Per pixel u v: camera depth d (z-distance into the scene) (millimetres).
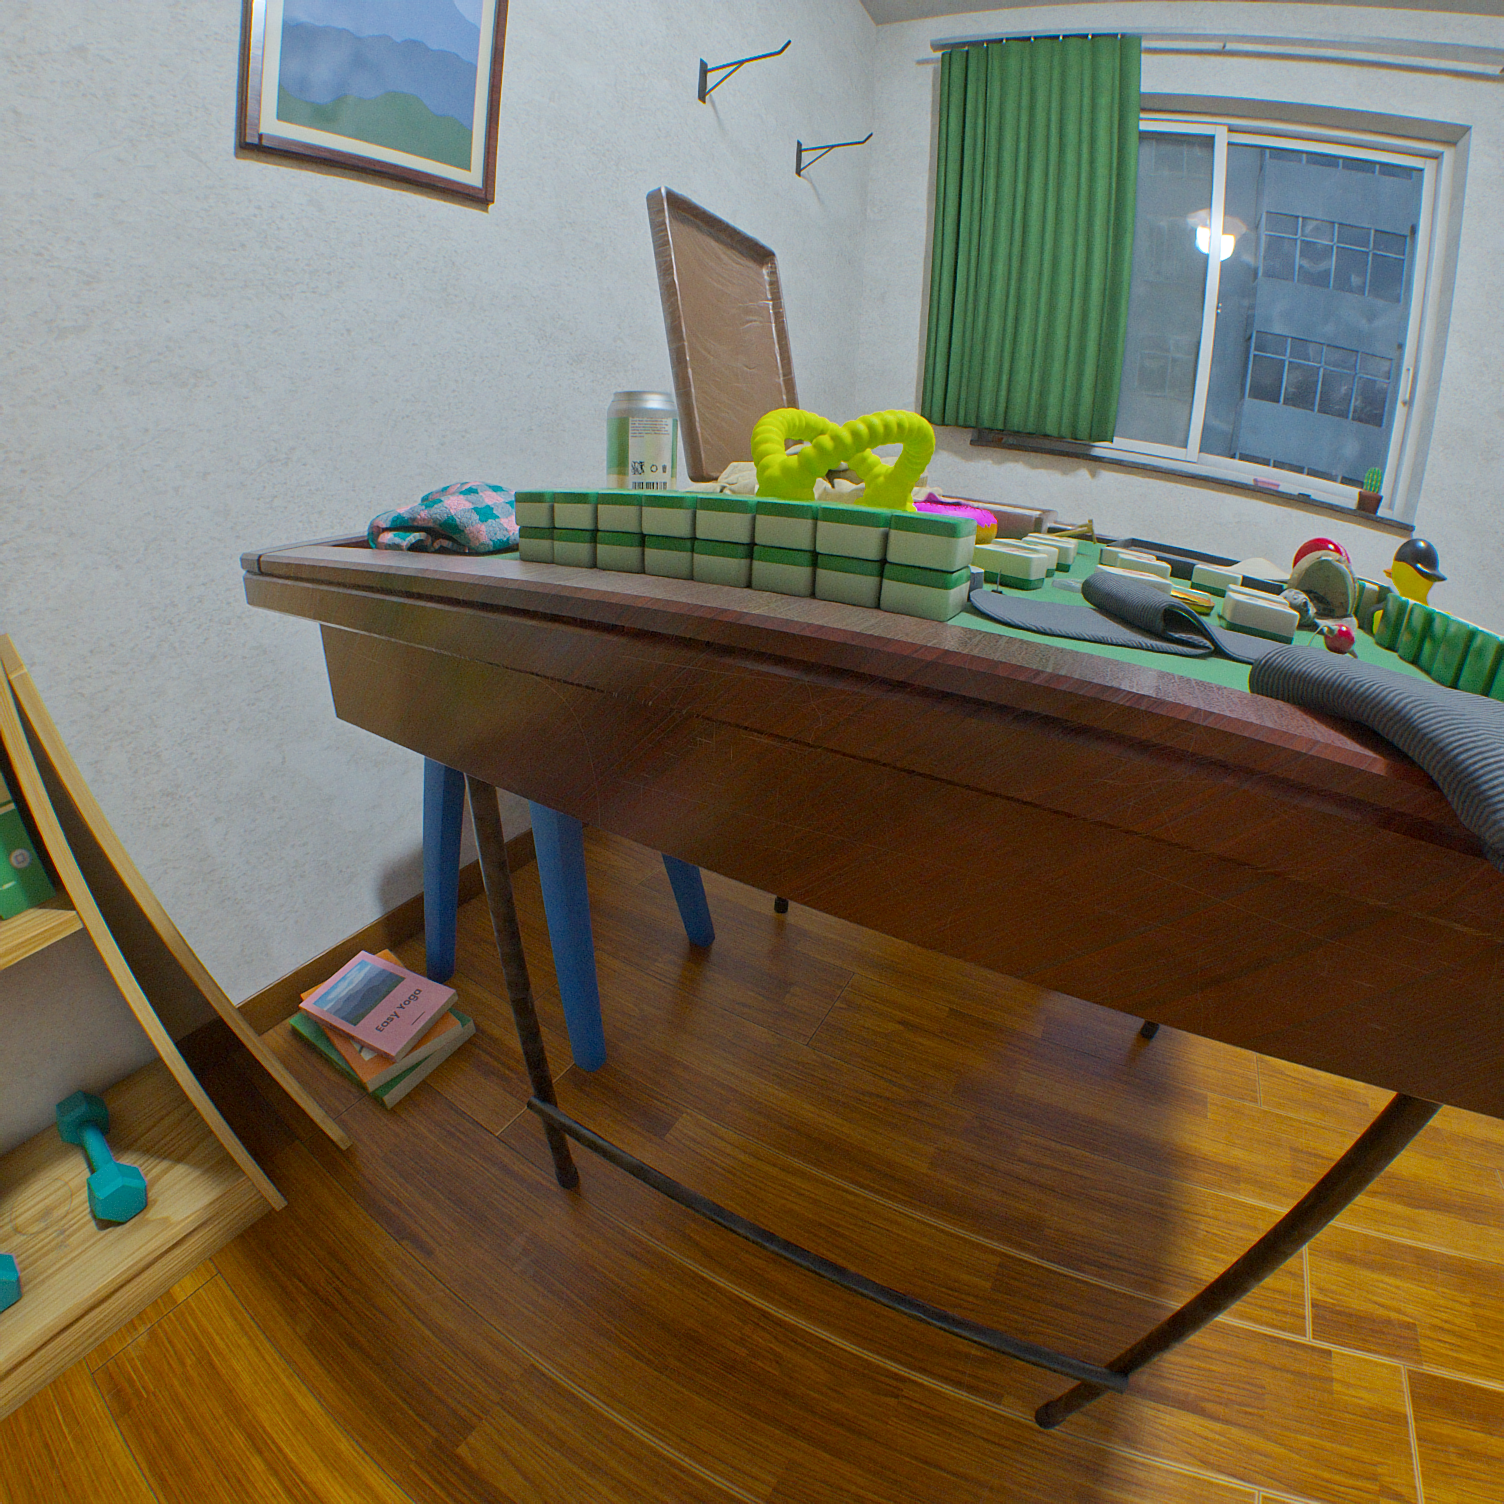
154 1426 361
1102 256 1536
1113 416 1720
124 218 427
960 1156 799
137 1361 410
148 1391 388
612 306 1131
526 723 318
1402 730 122
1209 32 1059
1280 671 165
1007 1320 586
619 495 316
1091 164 1424
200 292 538
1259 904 178
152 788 675
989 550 366
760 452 327
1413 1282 514
